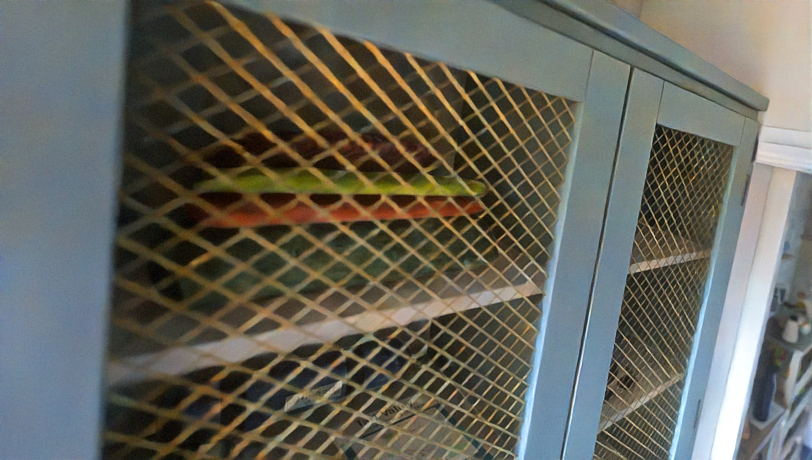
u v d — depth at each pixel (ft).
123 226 1.374
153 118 1.462
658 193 3.146
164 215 1.530
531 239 1.868
